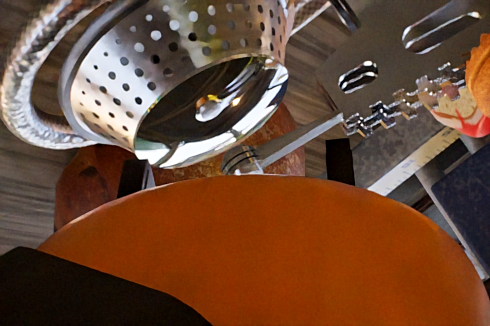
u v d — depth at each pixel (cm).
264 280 12.6
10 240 43.1
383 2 24.9
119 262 13.3
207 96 23.7
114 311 11.0
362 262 13.1
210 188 14.3
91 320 11.0
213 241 13.2
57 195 39.5
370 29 24.8
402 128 50.8
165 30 23.2
